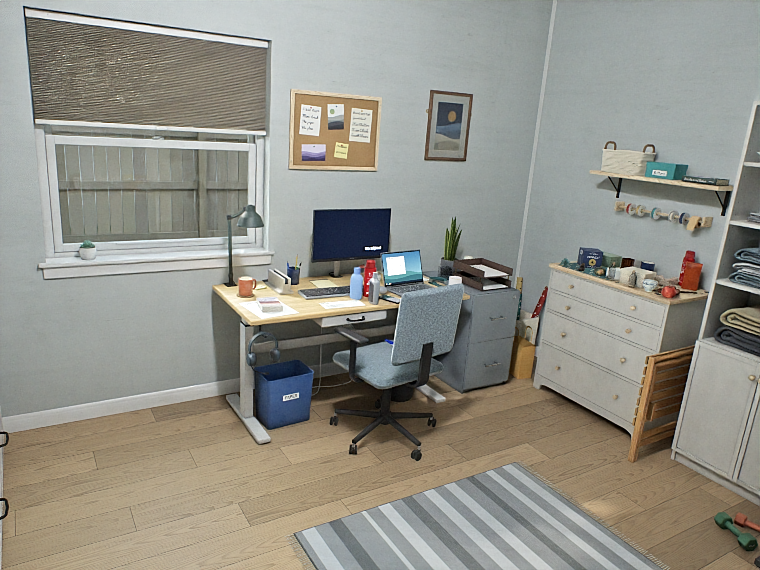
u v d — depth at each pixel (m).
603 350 3.614
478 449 3.292
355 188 3.821
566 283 3.818
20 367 3.081
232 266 3.532
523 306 4.812
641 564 2.482
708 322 3.111
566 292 3.824
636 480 3.101
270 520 2.598
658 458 3.332
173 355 3.492
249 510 2.653
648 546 2.604
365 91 3.672
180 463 2.966
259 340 3.759
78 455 2.972
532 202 4.631
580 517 2.759
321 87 3.517
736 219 2.978
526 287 4.764
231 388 3.733
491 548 2.513
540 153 4.517
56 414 3.225
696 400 3.164
